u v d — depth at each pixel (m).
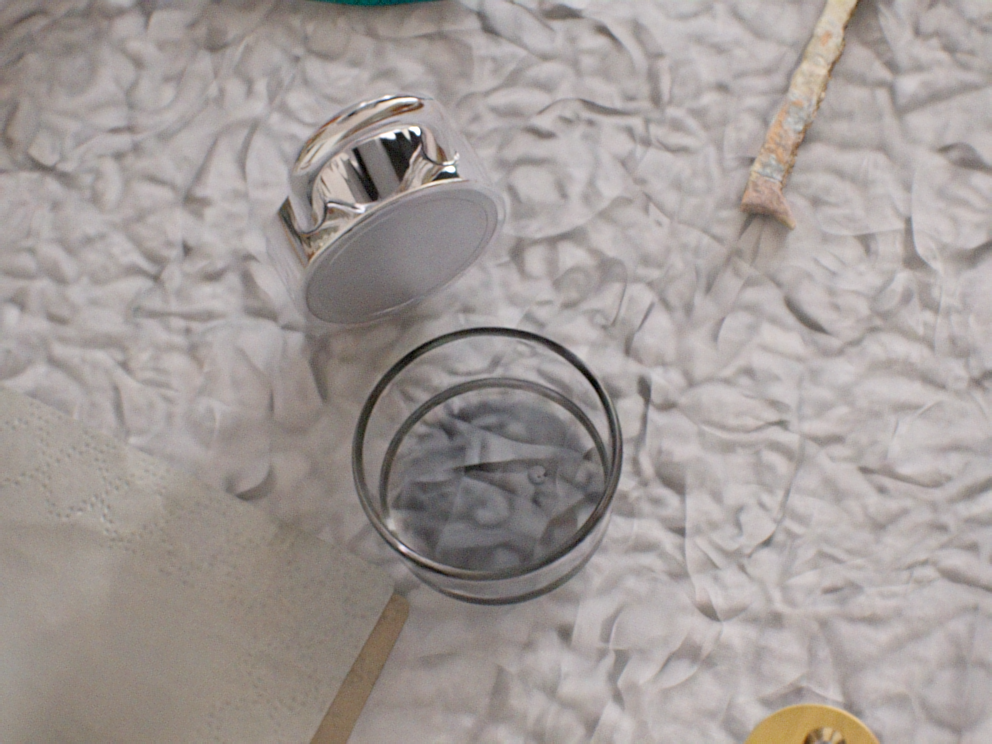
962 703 0.429
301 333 0.476
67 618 0.451
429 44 0.503
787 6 0.498
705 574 0.444
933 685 0.431
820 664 0.434
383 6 0.509
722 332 0.466
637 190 0.482
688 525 0.449
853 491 0.449
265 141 0.497
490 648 0.442
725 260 0.473
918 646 0.434
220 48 0.508
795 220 0.476
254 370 0.473
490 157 0.489
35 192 0.497
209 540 0.455
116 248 0.489
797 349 0.463
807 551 0.444
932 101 0.485
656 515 0.451
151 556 0.455
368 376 0.470
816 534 0.446
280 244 0.443
